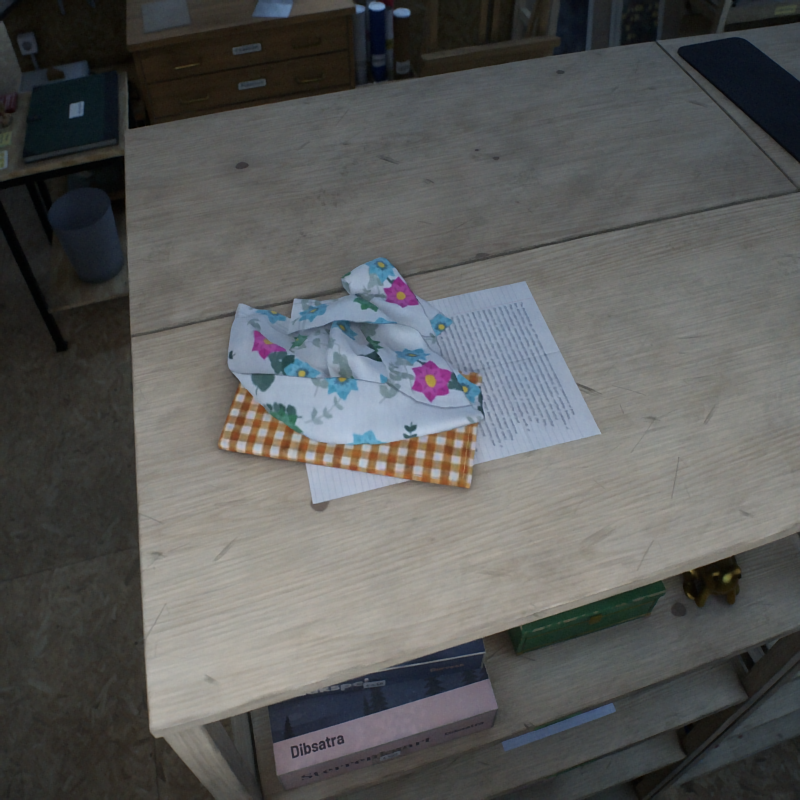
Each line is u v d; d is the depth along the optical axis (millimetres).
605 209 904
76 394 2686
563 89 1080
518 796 1423
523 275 832
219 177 953
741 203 918
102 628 2138
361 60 3221
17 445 2546
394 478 666
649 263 842
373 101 1064
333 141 1001
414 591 599
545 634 899
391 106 1055
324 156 980
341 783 840
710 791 1847
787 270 834
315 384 685
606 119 1029
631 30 3715
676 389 727
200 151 990
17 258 2484
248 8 2695
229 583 605
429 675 835
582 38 3669
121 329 2887
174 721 537
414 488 659
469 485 651
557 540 626
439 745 864
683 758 1465
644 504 647
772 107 1046
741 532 629
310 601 595
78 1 2958
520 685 907
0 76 4178
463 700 828
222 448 681
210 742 592
